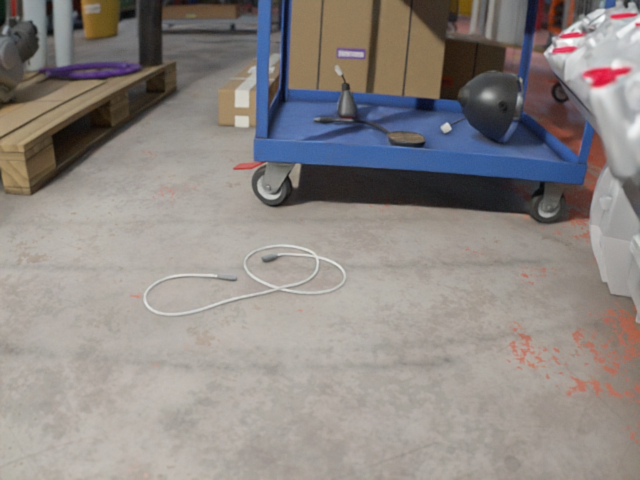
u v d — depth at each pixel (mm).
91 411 586
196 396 641
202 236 1030
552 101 2609
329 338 775
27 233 981
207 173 1332
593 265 1016
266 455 564
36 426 542
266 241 1030
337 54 1881
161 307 808
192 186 1251
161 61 2031
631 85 371
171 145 1522
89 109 1421
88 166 1342
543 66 4017
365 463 563
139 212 1107
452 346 770
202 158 1430
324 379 693
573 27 710
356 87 1936
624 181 809
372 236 1077
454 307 864
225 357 717
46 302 779
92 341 710
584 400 657
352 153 1059
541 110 2353
